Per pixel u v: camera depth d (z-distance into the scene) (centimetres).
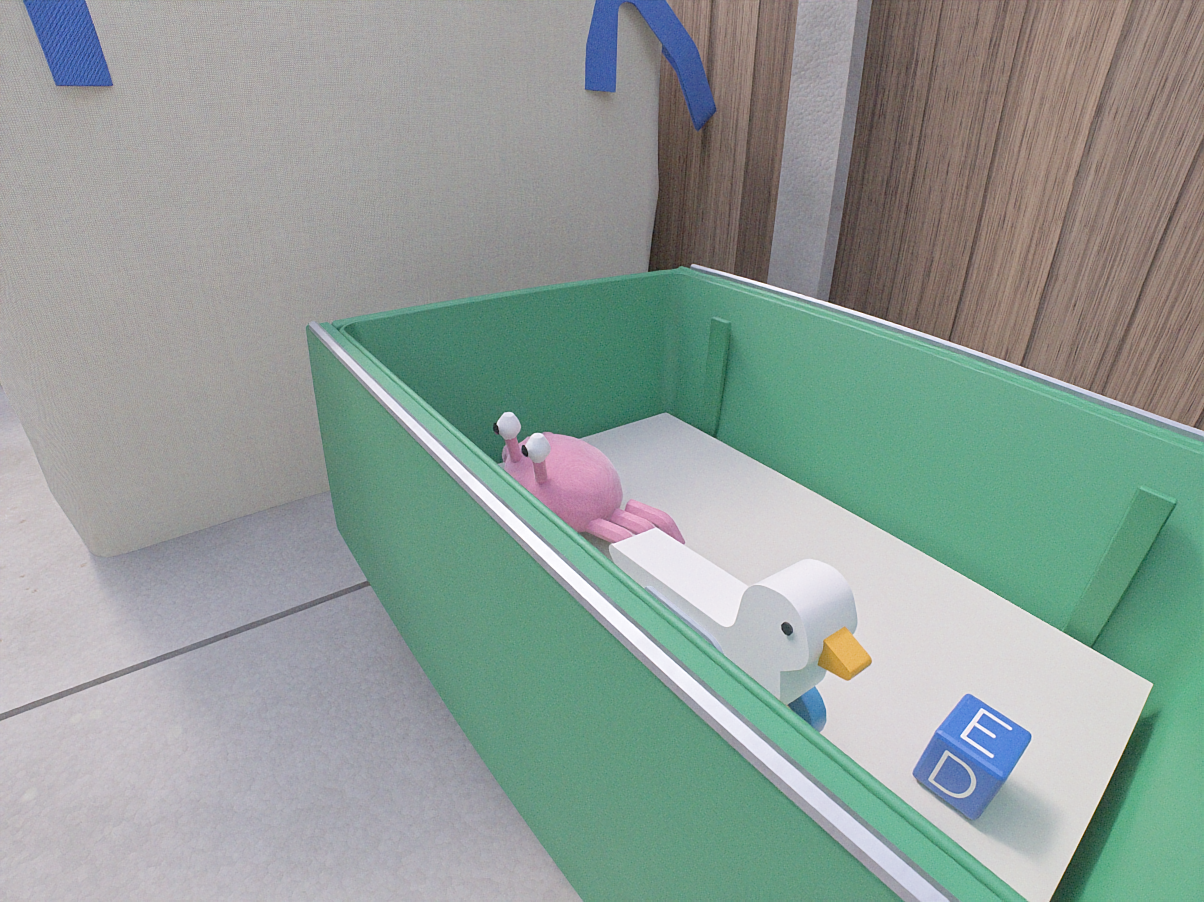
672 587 30.8
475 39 64.0
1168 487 33.9
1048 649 38.0
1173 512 33.9
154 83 48.6
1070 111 53.6
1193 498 32.9
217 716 47.9
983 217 64.3
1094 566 38.4
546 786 27.5
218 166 54.4
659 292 65.3
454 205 70.3
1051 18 52.3
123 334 56.0
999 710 33.7
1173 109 47.3
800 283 84.7
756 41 80.5
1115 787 33.1
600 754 21.8
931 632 39.9
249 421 68.3
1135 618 36.6
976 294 67.8
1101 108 51.6
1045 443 39.8
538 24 68.1
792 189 80.9
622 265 93.0
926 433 47.3
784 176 81.2
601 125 80.0
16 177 46.0
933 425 46.7
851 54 67.6
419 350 51.4
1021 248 61.8
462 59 64.0
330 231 63.3
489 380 56.6
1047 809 27.9
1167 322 52.4
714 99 89.9
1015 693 34.7
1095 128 52.5
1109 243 54.6
